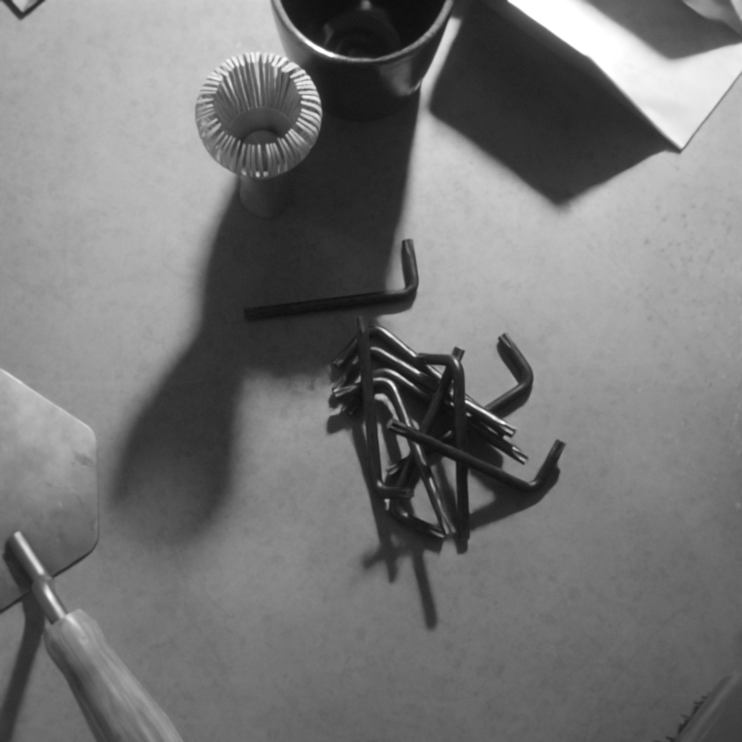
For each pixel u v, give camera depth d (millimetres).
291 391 842
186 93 878
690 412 845
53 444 828
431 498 808
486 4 879
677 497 834
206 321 850
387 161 872
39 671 807
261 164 758
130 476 830
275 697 806
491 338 851
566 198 870
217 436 836
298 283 856
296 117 797
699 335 854
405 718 806
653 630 818
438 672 811
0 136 870
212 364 844
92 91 877
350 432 838
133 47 884
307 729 803
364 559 823
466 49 888
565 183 872
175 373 843
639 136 879
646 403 845
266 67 784
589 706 809
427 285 857
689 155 877
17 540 812
